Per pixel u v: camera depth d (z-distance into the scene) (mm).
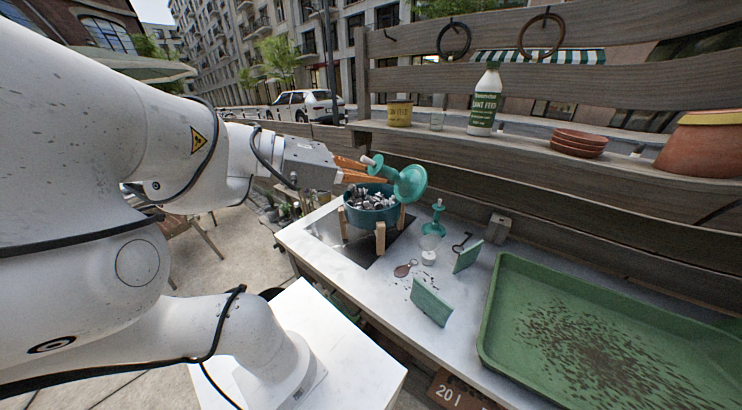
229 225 2263
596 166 381
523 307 483
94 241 72
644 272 496
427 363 502
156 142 113
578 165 403
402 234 769
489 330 442
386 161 974
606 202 600
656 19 325
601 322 420
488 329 444
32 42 64
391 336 564
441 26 570
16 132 57
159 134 114
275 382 295
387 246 713
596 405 297
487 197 738
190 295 1439
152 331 186
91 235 69
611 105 411
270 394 290
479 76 576
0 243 55
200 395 328
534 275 548
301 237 769
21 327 57
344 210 687
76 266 65
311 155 308
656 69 346
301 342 366
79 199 70
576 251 606
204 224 2290
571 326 424
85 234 67
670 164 332
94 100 75
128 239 85
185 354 199
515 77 519
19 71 59
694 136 303
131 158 100
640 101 376
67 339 65
